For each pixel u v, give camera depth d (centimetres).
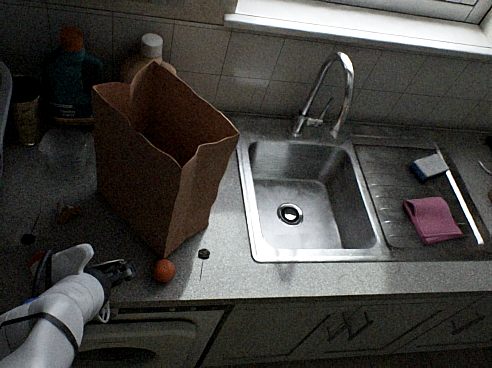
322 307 131.9
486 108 158.5
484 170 155.4
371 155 147.5
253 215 122.0
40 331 47.4
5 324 49.7
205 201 105.1
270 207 146.6
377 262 122.6
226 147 90.6
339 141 146.9
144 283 104.2
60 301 51.6
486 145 163.9
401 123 159.5
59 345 48.3
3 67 96.9
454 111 157.7
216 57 126.3
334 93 143.4
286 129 144.6
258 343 156.5
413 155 152.2
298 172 153.4
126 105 96.7
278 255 116.5
